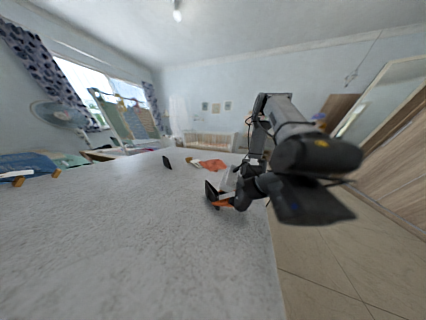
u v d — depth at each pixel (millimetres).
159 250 201
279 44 1465
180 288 155
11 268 169
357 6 990
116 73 1842
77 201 318
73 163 1025
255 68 1765
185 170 571
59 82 1297
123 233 230
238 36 1363
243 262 188
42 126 1326
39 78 1184
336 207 98
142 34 1390
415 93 937
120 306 138
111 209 293
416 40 1201
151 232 235
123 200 329
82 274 166
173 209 301
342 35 1292
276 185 157
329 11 1040
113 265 178
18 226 236
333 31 1245
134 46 1609
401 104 998
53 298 142
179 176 500
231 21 1175
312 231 824
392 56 1305
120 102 855
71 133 1553
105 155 1195
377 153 1200
